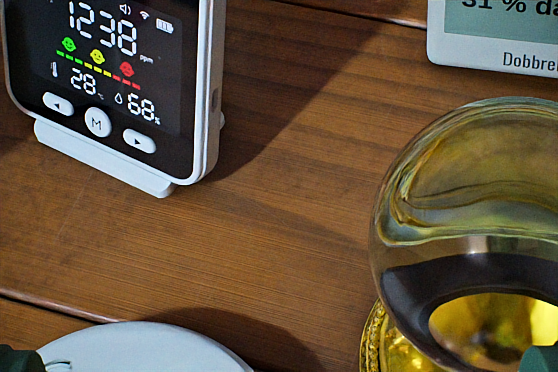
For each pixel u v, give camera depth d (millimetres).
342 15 494
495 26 445
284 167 455
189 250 439
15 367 141
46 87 458
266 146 461
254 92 477
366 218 438
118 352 389
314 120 466
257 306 423
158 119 433
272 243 437
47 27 441
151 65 421
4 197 462
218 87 421
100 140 457
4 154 474
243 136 465
